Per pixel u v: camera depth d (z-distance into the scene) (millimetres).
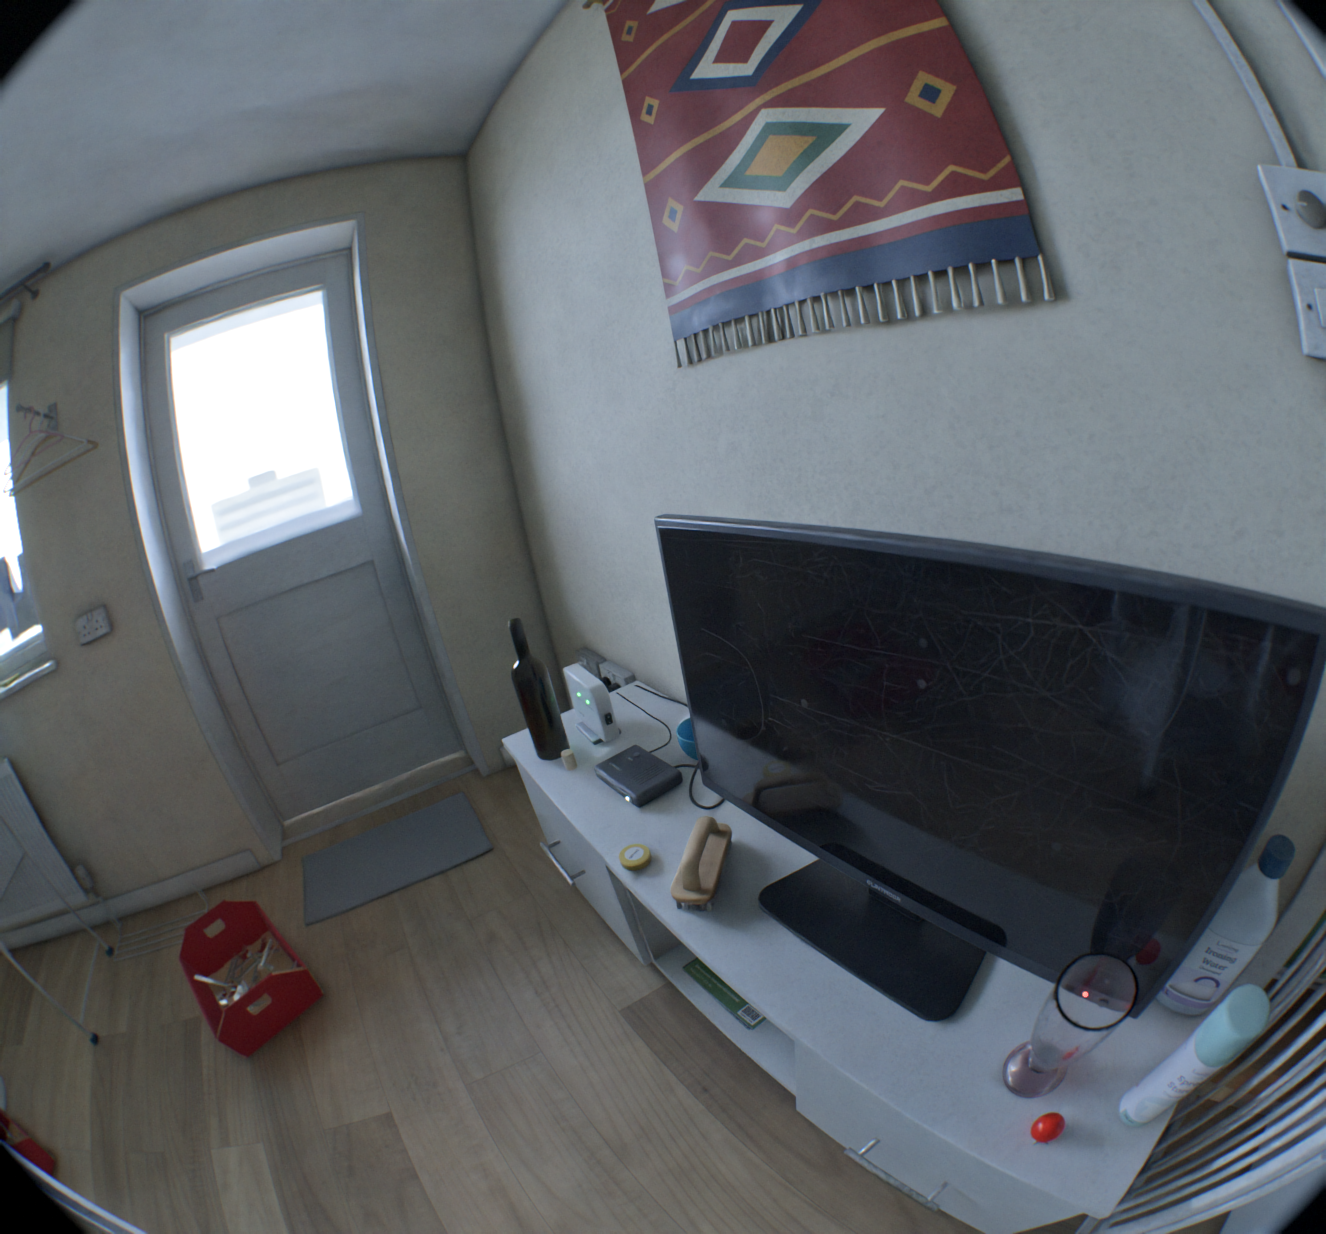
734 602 630
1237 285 212
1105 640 292
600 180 858
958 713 418
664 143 666
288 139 810
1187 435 321
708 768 818
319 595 1663
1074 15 154
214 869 1256
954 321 485
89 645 943
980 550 362
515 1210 455
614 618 1439
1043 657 338
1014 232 372
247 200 950
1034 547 506
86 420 816
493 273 1412
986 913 436
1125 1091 235
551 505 1553
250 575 1482
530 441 1540
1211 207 192
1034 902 383
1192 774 244
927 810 476
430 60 747
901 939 547
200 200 826
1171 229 242
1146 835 280
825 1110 514
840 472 700
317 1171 423
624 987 988
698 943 619
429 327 1475
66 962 617
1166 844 264
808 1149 561
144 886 1062
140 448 1060
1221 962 244
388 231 1293
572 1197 496
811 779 616
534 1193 498
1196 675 235
